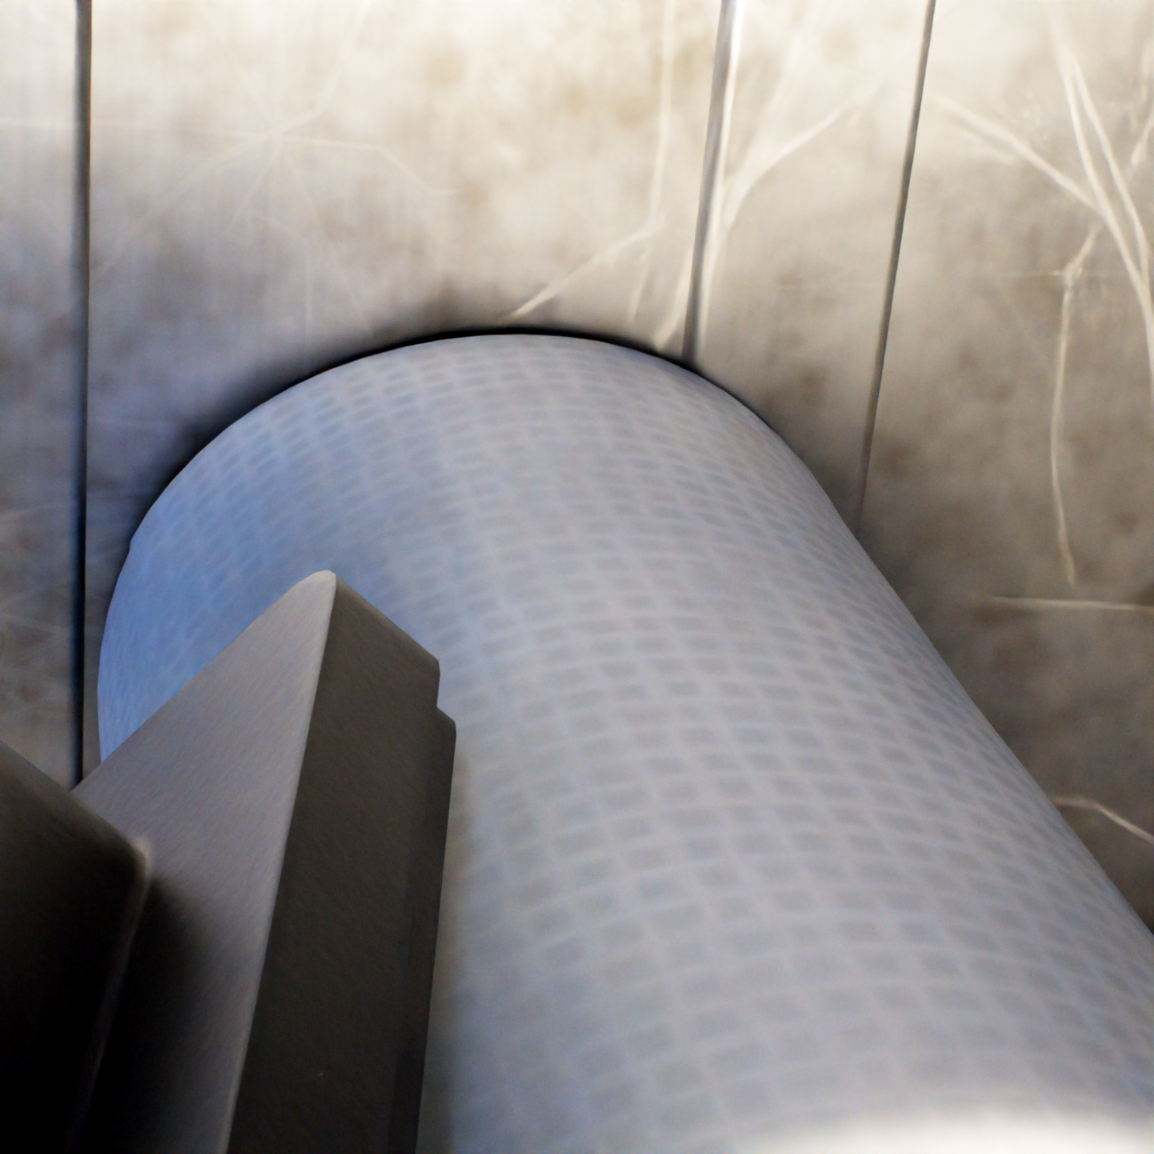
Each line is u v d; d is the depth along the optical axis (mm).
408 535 115
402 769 84
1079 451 152
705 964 82
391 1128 72
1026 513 153
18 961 76
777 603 108
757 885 86
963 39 139
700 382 139
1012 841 94
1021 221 145
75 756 146
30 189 131
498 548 111
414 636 106
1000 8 139
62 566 140
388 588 111
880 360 145
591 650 102
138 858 84
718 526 115
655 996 81
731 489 121
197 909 78
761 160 139
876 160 140
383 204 137
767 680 101
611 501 116
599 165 138
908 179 141
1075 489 153
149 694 122
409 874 80
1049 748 160
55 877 80
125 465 140
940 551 153
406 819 82
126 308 136
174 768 90
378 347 140
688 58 137
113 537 142
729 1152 74
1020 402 150
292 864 75
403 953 76
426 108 135
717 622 105
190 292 137
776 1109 75
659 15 136
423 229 138
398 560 113
